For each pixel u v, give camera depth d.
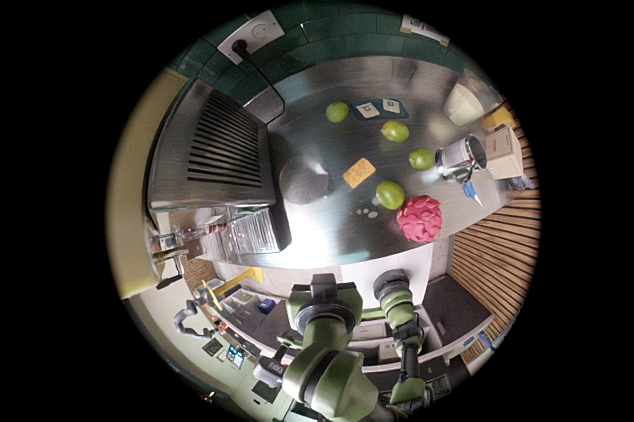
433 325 0.372
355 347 0.582
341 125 0.246
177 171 0.061
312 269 1.320
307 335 0.065
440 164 0.177
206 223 0.209
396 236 0.242
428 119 0.169
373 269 0.438
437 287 0.721
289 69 0.145
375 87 0.195
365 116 0.217
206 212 0.131
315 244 0.296
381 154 0.231
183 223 0.118
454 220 0.187
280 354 0.156
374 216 0.252
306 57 0.112
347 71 0.164
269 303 1.345
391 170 0.230
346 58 0.115
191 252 0.488
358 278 0.458
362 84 0.203
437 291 0.673
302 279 1.378
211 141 0.109
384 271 0.426
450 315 0.332
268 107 0.264
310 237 0.297
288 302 0.105
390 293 0.307
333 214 0.276
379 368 0.253
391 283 0.351
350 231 0.270
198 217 0.134
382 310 0.300
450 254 0.797
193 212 0.101
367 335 0.651
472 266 0.410
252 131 0.213
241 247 0.323
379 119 0.217
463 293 0.401
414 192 0.220
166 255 0.068
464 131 0.121
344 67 0.148
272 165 0.308
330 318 0.083
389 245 0.248
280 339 0.210
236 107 0.146
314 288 0.116
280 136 0.293
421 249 0.374
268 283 1.573
